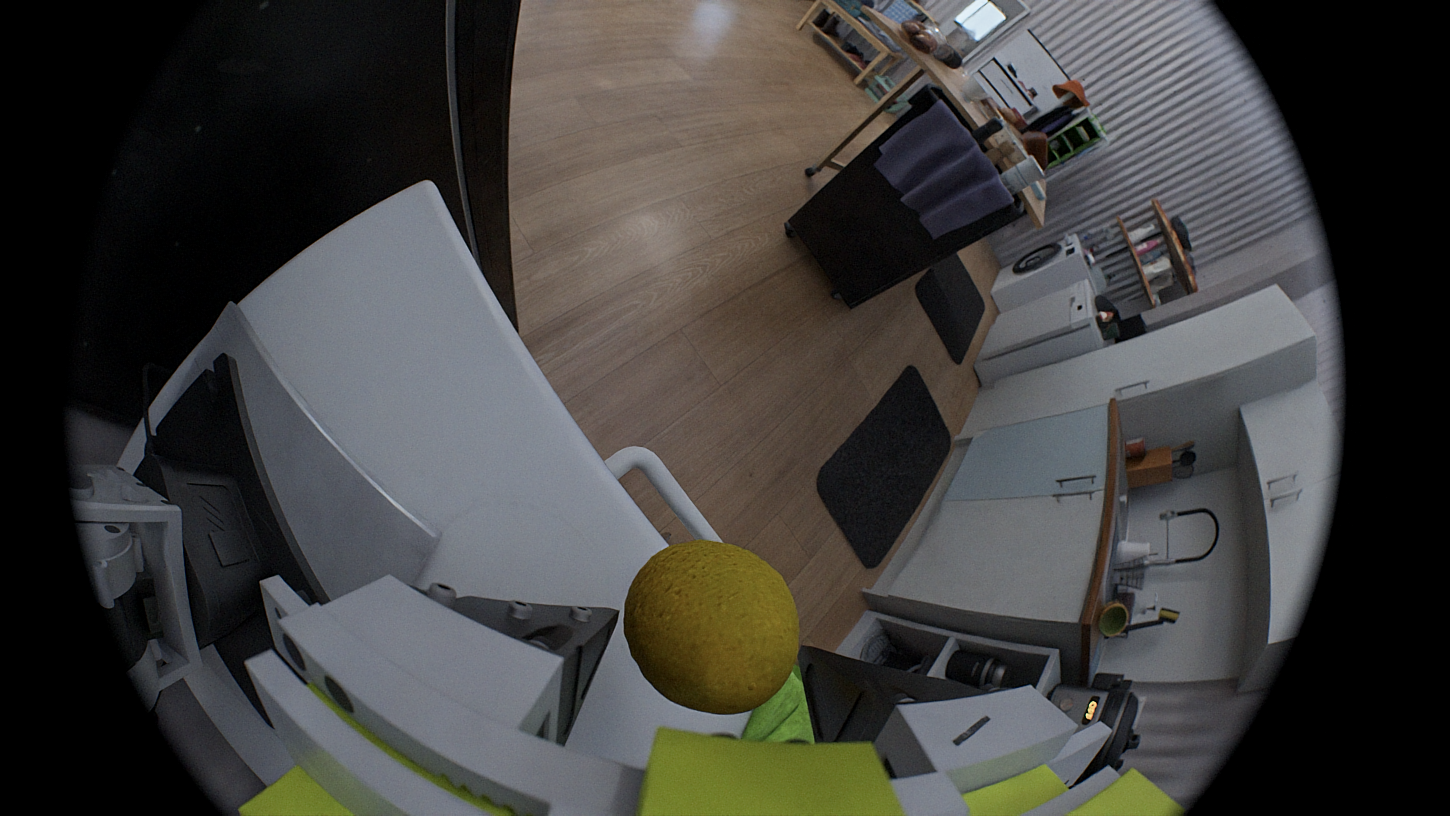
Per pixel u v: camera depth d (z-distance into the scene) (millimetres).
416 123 238
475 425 192
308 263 155
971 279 2258
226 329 108
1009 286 2218
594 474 215
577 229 1139
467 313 202
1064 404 1211
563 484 206
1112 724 270
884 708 54
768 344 1343
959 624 912
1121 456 881
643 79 1431
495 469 192
